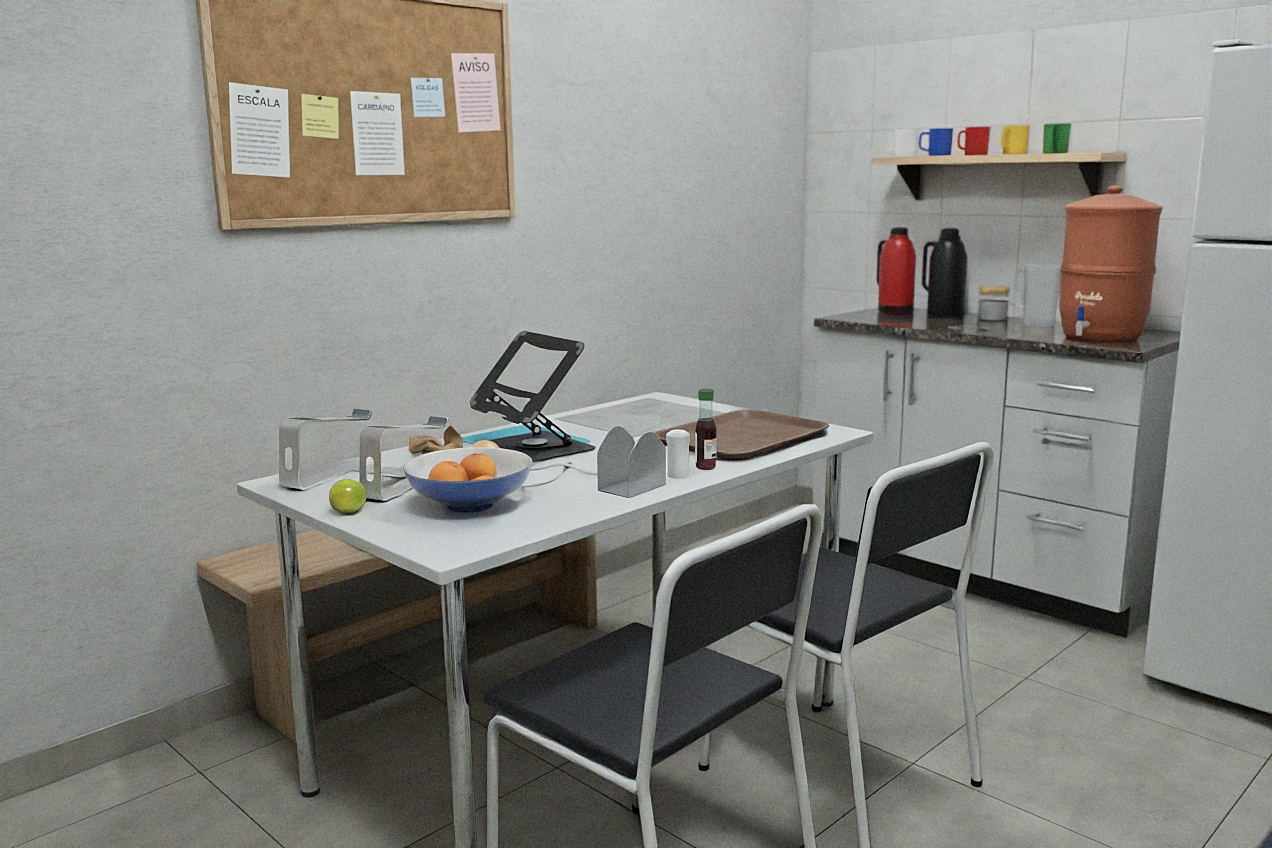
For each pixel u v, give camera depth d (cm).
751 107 386.4
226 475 265.2
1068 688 286.0
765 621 225.5
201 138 247.9
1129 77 325.6
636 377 365.5
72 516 240.6
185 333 252.3
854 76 392.7
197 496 260.7
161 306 247.4
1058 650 308.7
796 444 251.2
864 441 259.7
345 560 260.0
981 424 329.8
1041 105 346.0
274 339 268.7
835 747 257.9
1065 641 314.5
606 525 199.0
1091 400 304.1
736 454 235.6
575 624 329.9
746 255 397.7
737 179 387.2
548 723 181.3
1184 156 318.5
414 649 313.6
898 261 367.4
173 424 253.7
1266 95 240.8
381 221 282.7
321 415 281.5
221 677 272.8
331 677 295.8
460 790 190.9
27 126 222.0
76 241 232.2
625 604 344.8
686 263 374.6
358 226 280.5
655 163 355.8
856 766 211.9
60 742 246.6
